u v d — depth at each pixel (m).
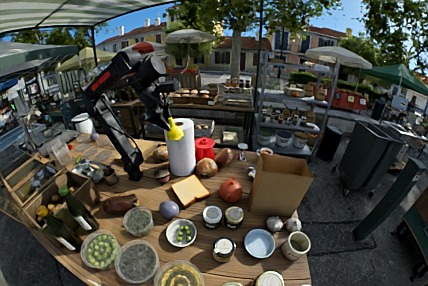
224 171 0.690
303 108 2.919
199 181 0.604
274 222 0.415
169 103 0.470
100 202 0.499
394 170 1.645
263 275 0.250
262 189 0.428
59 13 1.033
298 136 2.071
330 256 0.872
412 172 0.507
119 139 0.531
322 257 0.885
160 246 0.381
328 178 1.724
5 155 0.606
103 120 0.490
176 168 0.639
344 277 0.677
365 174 1.221
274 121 2.024
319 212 1.293
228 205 0.523
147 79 0.377
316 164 2.010
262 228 0.434
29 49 1.666
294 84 1.872
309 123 1.889
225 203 0.532
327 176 1.761
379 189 1.380
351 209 1.236
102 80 0.407
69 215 0.357
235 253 0.367
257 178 0.485
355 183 1.319
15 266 0.476
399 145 0.915
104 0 1.216
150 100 0.413
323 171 1.859
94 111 0.458
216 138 2.204
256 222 0.455
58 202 0.406
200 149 0.749
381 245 0.764
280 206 0.446
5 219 0.806
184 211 0.500
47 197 0.381
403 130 1.433
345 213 1.211
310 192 1.551
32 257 0.651
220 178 0.650
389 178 1.511
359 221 1.079
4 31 0.618
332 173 1.803
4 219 0.797
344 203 1.328
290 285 0.267
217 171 0.691
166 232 0.403
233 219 0.416
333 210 1.280
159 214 0.483
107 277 0.273
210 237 0.415
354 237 0.946
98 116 0.490
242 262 0.342
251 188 0.557
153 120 0.449
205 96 1.881
